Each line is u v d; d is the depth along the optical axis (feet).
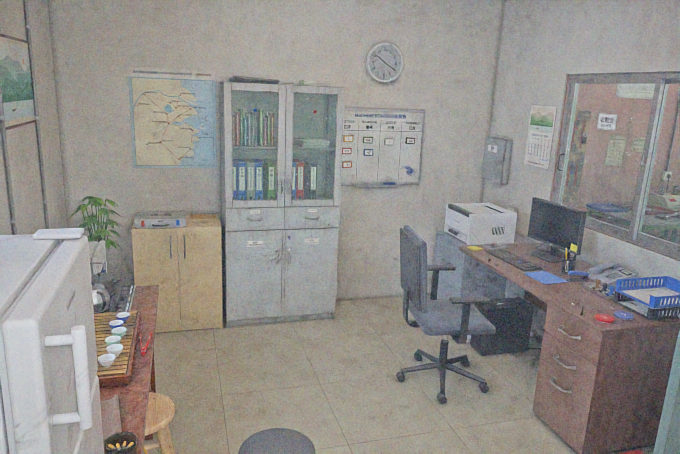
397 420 9.886
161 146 13.034
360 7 13.528
